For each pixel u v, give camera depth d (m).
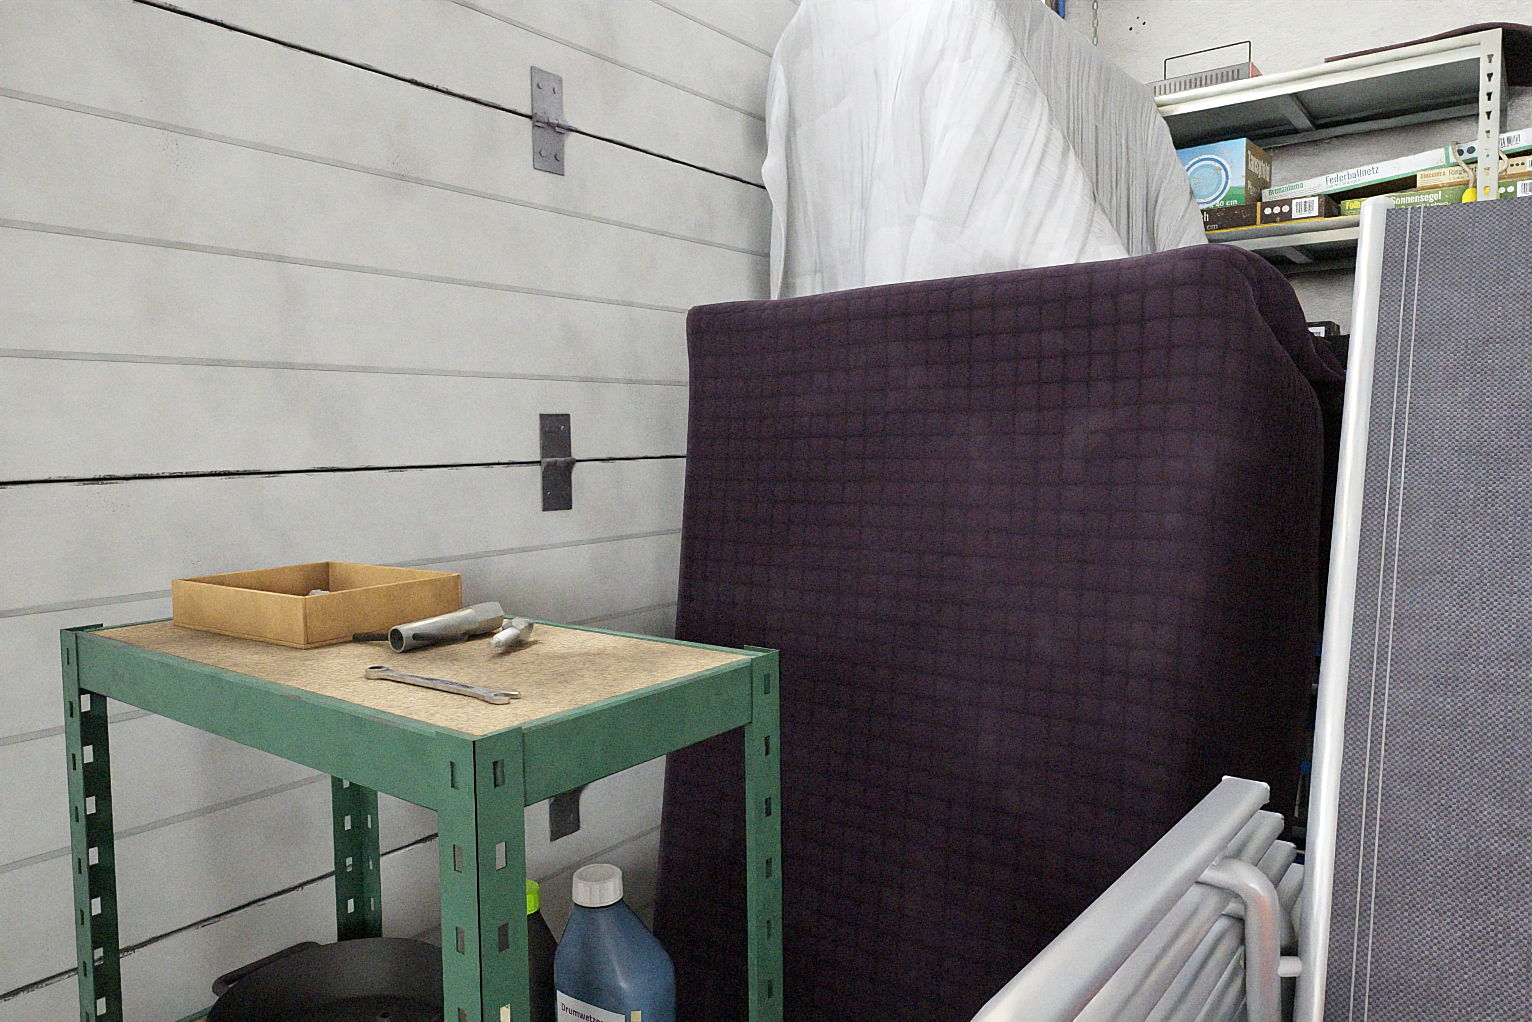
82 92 1.075
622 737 0.697
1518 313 0.711
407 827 1.407
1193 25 3.063
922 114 1.743
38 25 1.043
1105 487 1.250
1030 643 1.297
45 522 1.059
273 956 1.085
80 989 0.989
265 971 1.045
